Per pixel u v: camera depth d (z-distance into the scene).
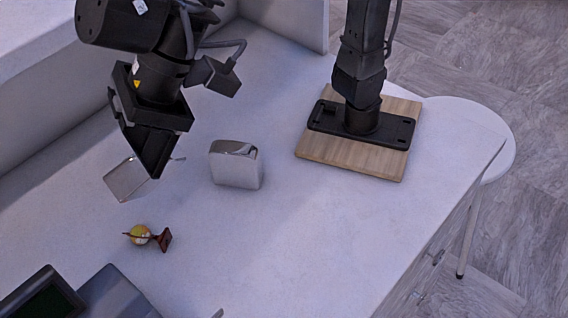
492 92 2.014
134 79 0.521
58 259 0.764
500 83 2.045
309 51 1.055
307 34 1.033
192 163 0.873
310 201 0.805
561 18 2.300
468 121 0.897
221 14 1.111
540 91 2.001
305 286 0.710
